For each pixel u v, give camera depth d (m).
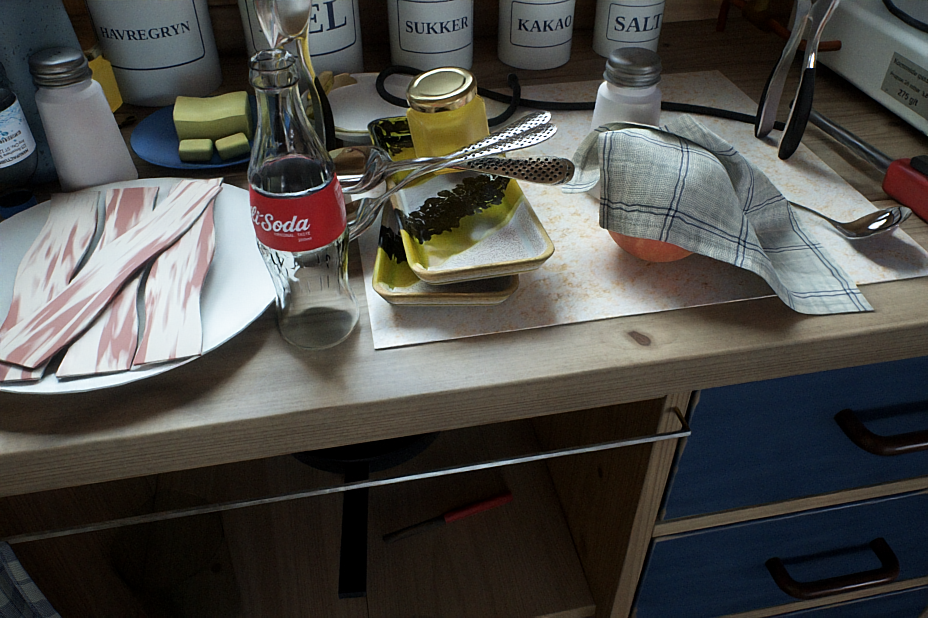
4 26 0.527
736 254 0.463
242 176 0.616
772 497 0.634
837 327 0.470
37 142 0.579
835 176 0.611
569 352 0.453
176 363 0.422
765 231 0.547
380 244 0.507
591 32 0.868
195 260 0.490
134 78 0.698
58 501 0.603
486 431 0.939
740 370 0.467
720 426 0.554
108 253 0.491
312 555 0.806
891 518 0.700
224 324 0.453
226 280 0.501
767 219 0.550
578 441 0.752
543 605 0.762
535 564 0.797
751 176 0.513
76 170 0.562
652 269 0.515
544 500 0.860
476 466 0.490
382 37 0.837
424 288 0.489
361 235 0.547
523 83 0.758
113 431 0.406
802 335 0.465
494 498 0.847
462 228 0.513
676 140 0.493
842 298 0.490
